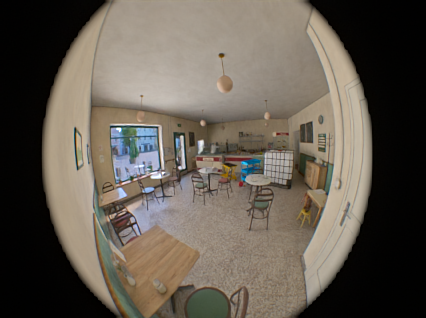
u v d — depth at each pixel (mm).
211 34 812
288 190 2549
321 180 1605
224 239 1465
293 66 1025
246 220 1854
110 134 2185
